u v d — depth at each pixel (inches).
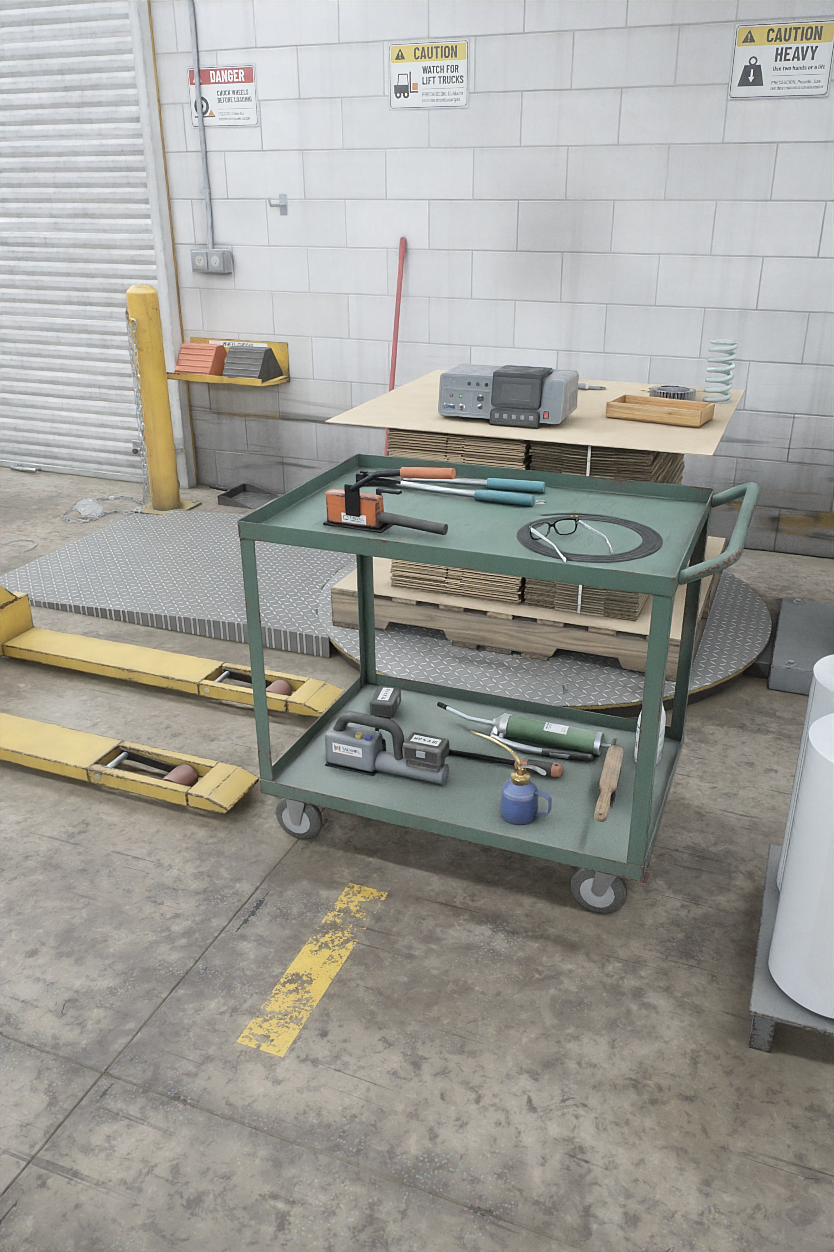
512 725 100.79
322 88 168.55
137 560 164.67
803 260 151.76
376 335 182.09
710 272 157.23
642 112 152.11
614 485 93.85
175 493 191.90
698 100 148.74
